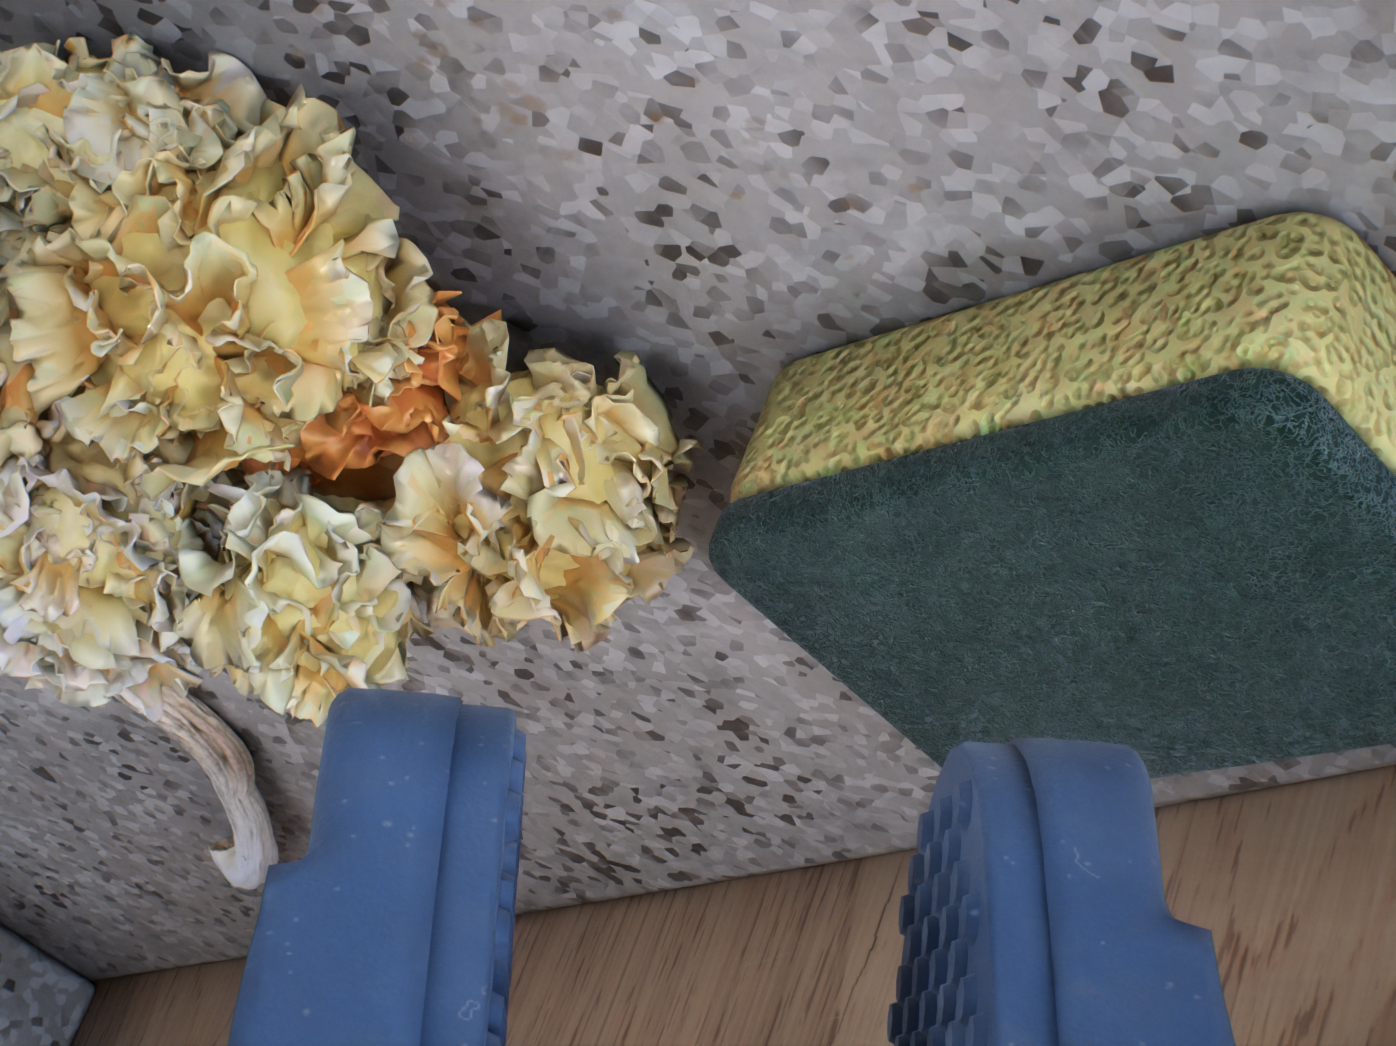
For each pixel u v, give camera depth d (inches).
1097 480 12.39
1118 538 12.72
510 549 14.25
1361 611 12.55
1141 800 6.16
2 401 14.76
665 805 19.76
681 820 19.88
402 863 5.76
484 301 15.16
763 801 19.18
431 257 14.97
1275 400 11.67
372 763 5.98
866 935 19.01
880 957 18.75
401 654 15.42
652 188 13.82
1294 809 16.60
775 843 19.68
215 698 20.85
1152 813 6.16
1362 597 12.46
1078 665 13.77
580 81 13.30
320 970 5.54
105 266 13.32
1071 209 12.89
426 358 14.60
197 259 12.98
